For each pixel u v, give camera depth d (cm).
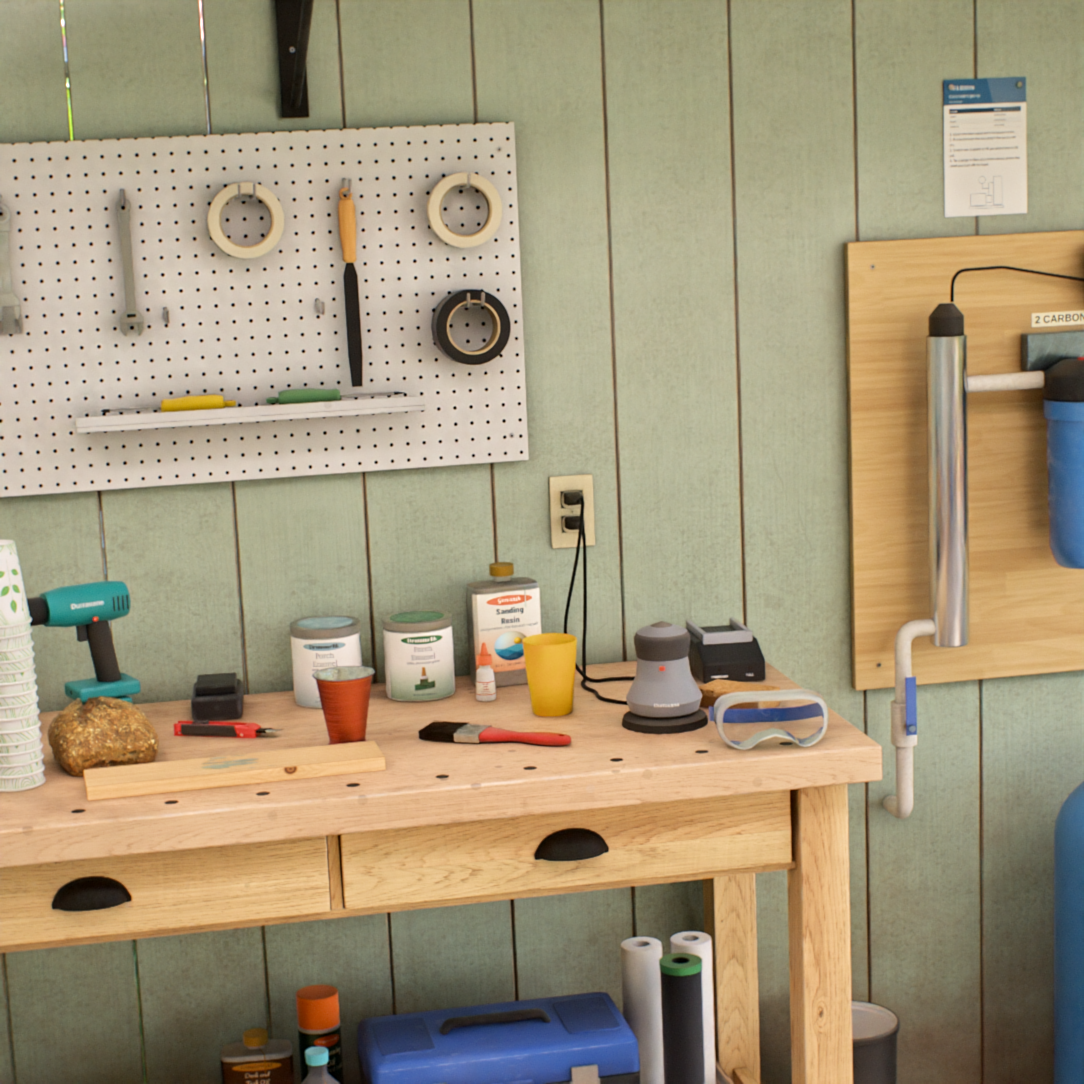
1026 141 367.4
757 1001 371.7
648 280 359.1
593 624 366.8
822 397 367.9
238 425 348.0
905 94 362.1
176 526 351.0
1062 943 367.8
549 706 334.8
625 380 361.0
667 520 366.3
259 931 364.5
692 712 325.6
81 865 299.2
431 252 349.3
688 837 315.2
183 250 342.0
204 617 354.3
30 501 346.1
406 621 346.9
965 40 362.6
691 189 357.9
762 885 380.2
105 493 348.1
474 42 347.5
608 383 360.6
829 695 376.8
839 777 312.1
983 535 375.3
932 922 387.5
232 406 347.3
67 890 298.5
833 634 375.2
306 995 354.0
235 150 341.0
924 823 384.1
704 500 366.9
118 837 293.8
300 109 342.9
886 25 359.6
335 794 300.4
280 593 356.0
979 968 390.7
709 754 311.8
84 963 359.8
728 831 316.2
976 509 374.2
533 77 350.2
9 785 308.0
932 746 382.0
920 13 360.4
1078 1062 366.0
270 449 349.6
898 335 366.6
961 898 387.8
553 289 356.3
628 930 376.9
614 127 353.9
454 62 347.4
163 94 339.8
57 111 337.2
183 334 344.1
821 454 369.5
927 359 362.0
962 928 388.8
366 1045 340.0
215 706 340.6
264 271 344.8
